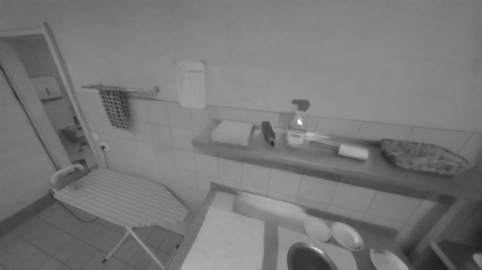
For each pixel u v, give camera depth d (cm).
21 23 127.3
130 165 155.1
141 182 133.2
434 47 59.8
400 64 64.7
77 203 113.1
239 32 79.2
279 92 84.2
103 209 108.7
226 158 112.6
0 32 136.9
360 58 68.0
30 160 184.0
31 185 187.6
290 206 108.2
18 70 166.6
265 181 109.4
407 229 90.2
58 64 127.2
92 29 107.2
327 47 70.2
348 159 66.4
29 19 122.7
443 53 59.7
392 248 87.7
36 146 187.3
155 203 113.7
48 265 148.7
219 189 124.4
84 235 174.4
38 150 189.4
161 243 167.7
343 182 91.5
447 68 60.9
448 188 51.9
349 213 98.2
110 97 116.7
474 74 59.2
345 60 70.0
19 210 180.9
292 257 83.0
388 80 67.9
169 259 152.2
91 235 174.5
